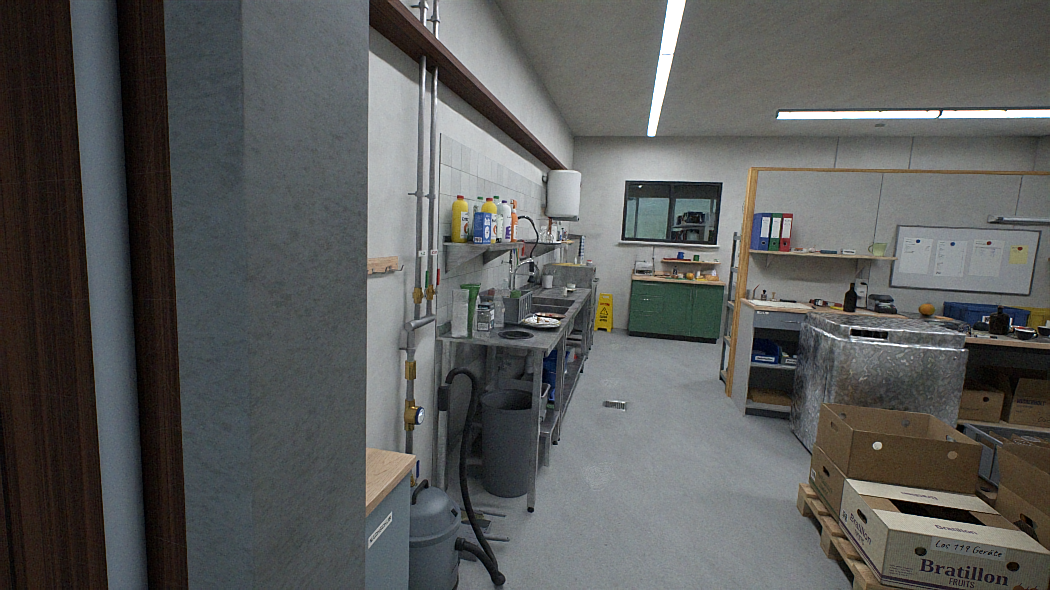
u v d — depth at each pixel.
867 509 2.044
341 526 0.379
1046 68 3.822
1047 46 3.414
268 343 0.287
